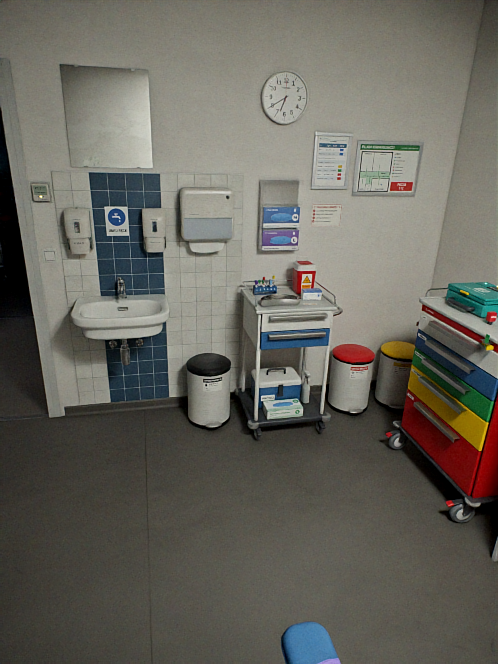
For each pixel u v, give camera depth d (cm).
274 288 289.3
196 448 283.3
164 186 273.4
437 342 242.1
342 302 328.3
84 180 263.1
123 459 271.7
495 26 267.9
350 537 221.1
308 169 288.8
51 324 289.7
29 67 239.3
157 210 270.5
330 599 190.5
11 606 184.6
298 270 285.3
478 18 277.9
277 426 308.1
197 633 175.9
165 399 325.7
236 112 267.9
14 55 236.2
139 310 284.8
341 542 218.2
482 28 277.7
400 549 215.4
